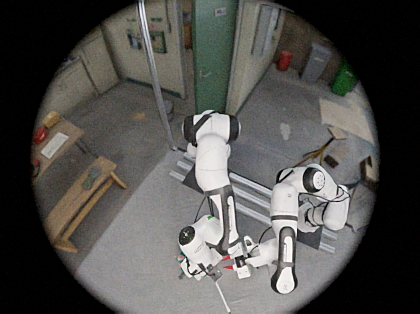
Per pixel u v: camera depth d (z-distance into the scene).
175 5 1.664
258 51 1.826
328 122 2.676
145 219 1.041
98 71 2.722
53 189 1.860
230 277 0.858
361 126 2.681
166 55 2.371
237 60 1.916
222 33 1.457
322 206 0.815
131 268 0.869
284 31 3.264
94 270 0.842
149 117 2.646
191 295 0.802
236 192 1.118
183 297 0.795
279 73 3.661
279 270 0.498
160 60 2.504
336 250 0.915
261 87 3.239
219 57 1.651
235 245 0.499
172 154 1.349
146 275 0.852
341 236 0.966
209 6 1.083
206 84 1.695
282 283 0.477
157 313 0.738
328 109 2.906
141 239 0.968
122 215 1.050
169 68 2.550
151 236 0.981
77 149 2.249
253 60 2.141
